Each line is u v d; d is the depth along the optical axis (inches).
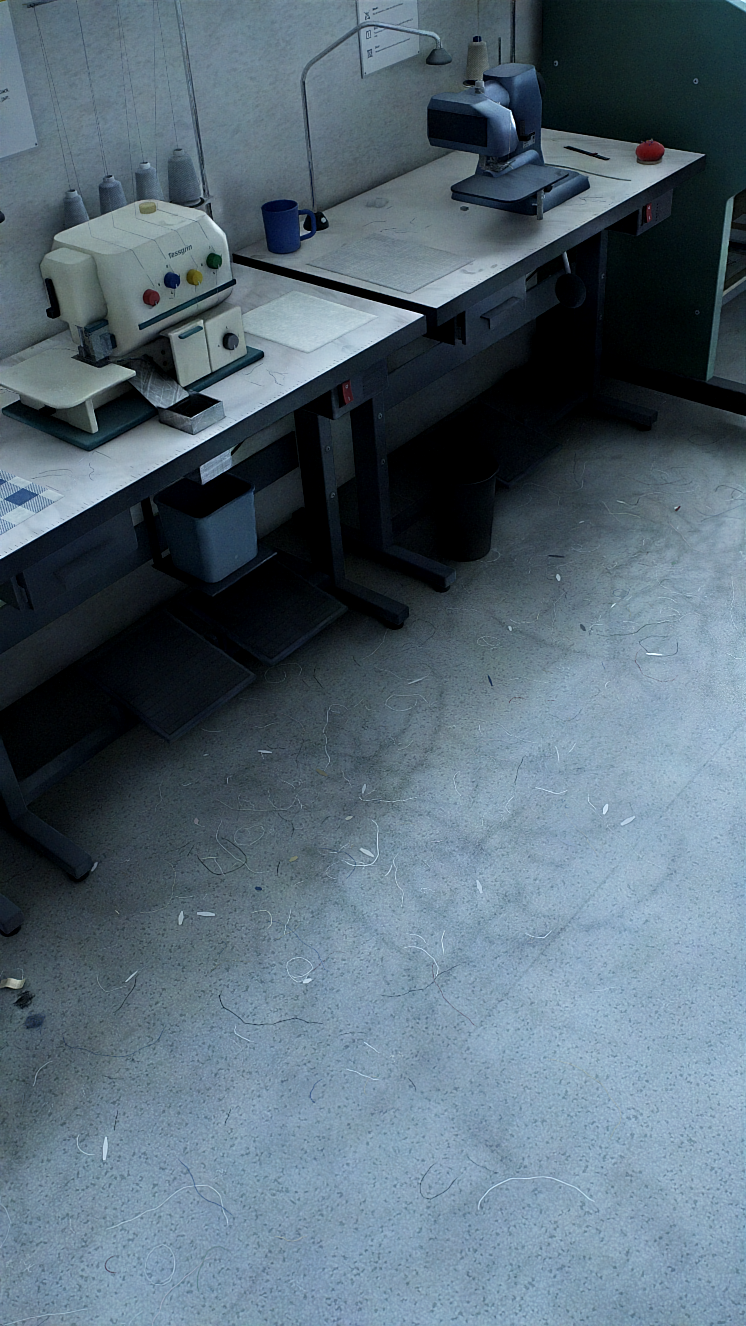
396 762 98.54
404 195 115.67
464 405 145.06
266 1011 80.95
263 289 100.11
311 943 85.05
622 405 137.88
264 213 104.11
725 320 158.31
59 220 92.93
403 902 87.31
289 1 102.03
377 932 85.39
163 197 95.31
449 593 115.93
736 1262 66.17
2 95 85.30
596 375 138.26
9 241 90.30
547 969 81.97
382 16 110.73
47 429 82.58
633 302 137.94
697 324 134.03
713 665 105.09
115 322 81.52
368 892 88.25
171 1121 75.18
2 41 83.78
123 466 78.78
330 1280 66.99
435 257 102.83
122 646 103.42
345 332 92.37
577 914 85.38
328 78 108.75
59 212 92.66
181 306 82.48
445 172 120.12
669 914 84.80
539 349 150.10
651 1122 72.89
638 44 121.67
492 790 95.34
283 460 106.47
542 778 95.97
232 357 88.08
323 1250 68.31
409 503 128.90
